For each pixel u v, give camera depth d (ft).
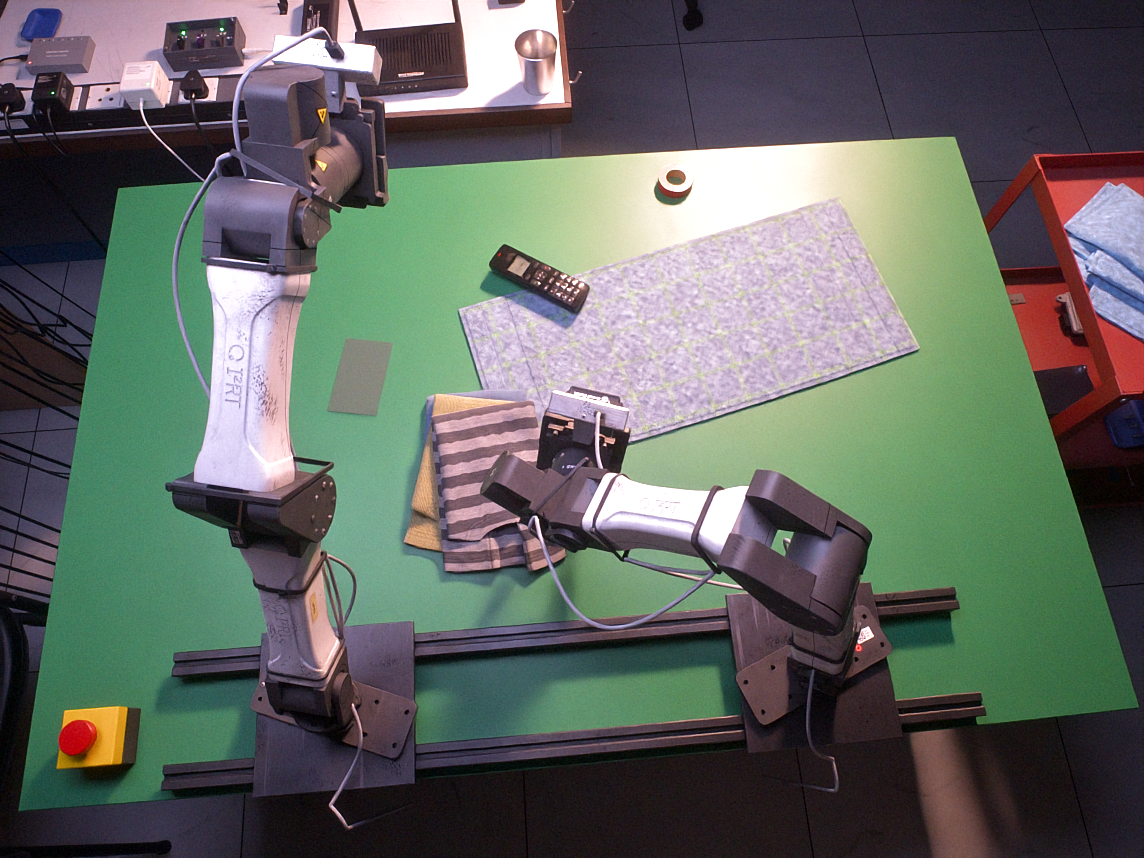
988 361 3.843
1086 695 3.265
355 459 3.619
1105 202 3.855
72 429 6.286
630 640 3.305
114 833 5.212
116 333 3.849
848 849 5.231
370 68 2.166
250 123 1.925
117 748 3.010
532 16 4.565
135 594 3.379
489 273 3.997
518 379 3.764
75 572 3.410
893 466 3.635
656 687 3.263
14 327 4.730
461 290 3.958
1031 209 7.194
